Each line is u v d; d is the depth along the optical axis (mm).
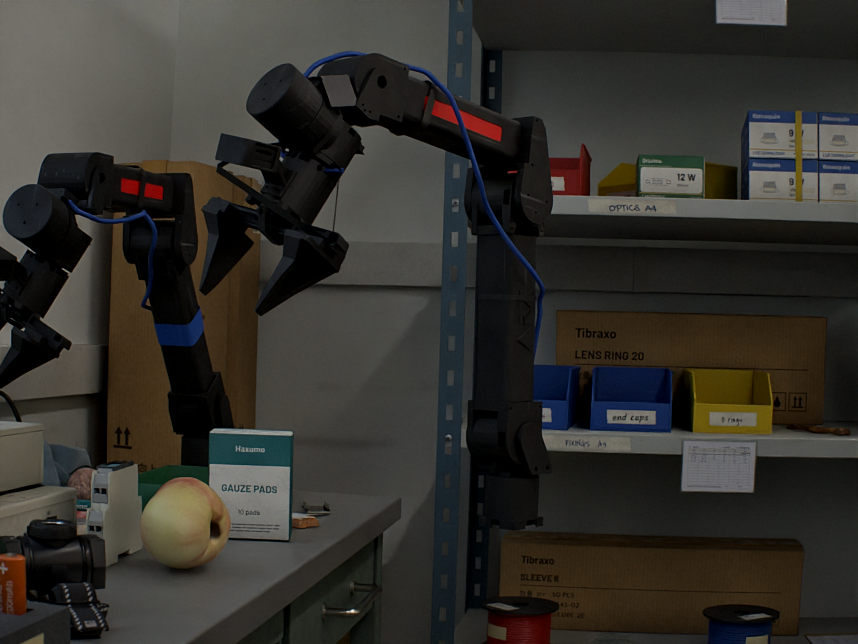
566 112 2286
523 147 1385
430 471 2311
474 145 1341
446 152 1839
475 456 1418
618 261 2239
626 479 2251
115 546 1102
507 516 1397
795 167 1844
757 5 1767
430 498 2310
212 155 2396
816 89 2209
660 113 2257
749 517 2212
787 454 1748
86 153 1368
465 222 1831
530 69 2299
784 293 2188
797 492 2198
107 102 2098
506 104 2304
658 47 2177
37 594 898
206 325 2048
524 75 2300
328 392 2347
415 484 2315
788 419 2026
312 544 1262
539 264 2263
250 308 2250
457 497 1823
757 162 1856
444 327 1833
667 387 1969
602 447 1793
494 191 1393
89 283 2056
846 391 2188
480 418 1408
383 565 2322
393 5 2345
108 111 2104
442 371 1832
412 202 2329
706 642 1981
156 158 2339
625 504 2251
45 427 1898
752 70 2230
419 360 2320
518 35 2142
